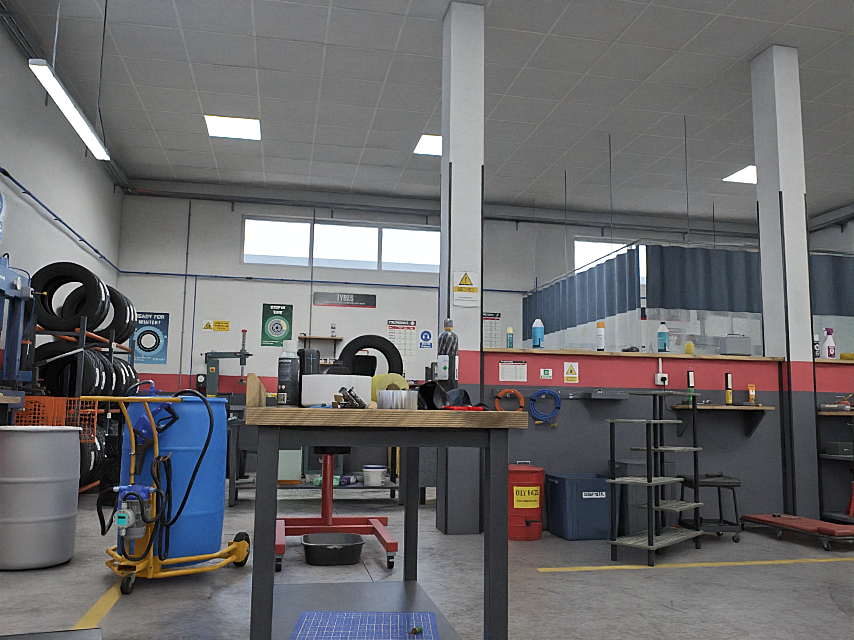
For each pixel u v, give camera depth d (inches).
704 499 217.10
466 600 128.85
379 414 69.03
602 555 171.69
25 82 239.06
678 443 217.56
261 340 393.27
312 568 152.78
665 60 250.74
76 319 244.72
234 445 248.61
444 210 214.78
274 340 394.65
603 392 210.05
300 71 263.70
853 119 296.74
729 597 133.15
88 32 237.48
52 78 154.64
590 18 224.88
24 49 229.28
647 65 254.63
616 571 154.35
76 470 154.88
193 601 124.81
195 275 388.10
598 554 172.86
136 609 119.05
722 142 324.71
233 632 107.95
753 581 146.25
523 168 365.10
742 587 141.04
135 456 136.44
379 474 260.11
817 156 339.62
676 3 215.56
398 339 408.34
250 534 192.66
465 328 205.32
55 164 273.87
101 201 343.93
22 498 144.91
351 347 268.99
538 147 335.77
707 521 202.95
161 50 249.29
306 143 334.94
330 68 261.01
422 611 97.23
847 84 265.47
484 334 418.70
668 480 168.04
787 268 228.70
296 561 159.53
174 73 266.43
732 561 166.25
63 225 287.03
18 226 238.77
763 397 225.11
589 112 295.56
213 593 130.51
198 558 137.78
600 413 213.72
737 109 289.67
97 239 339.64
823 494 225.34
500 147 336.62
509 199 418.84
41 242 262.01
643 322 439.67
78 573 143.65
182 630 108.37
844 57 245.50
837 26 226.01
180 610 119.07
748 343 227.68
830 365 231.30
